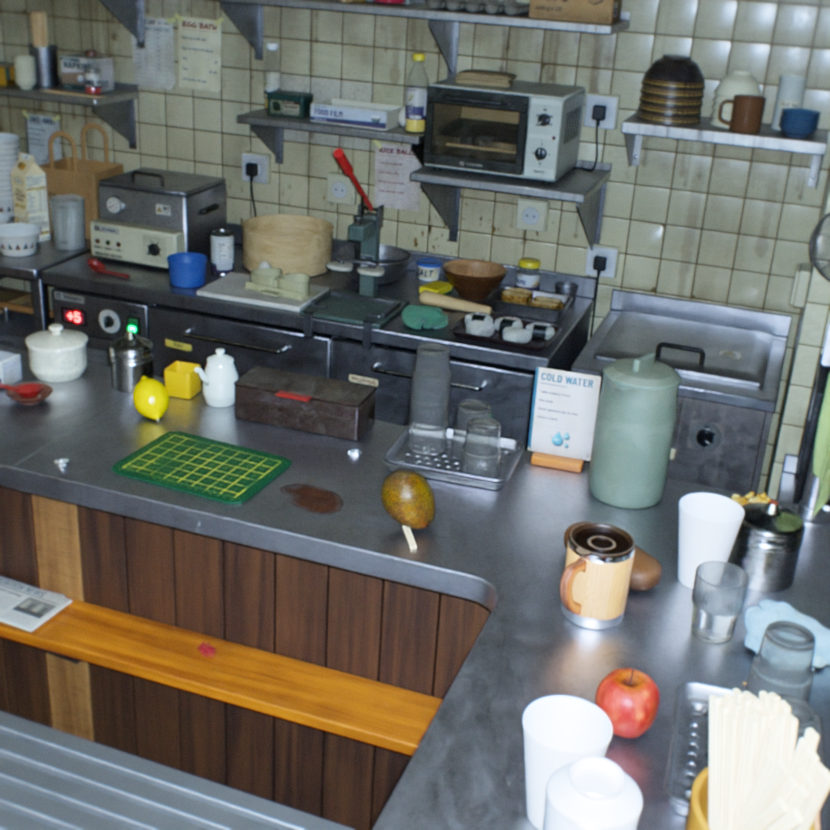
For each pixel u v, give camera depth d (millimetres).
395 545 1593
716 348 2938
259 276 3103
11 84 3534
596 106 3041
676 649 1397
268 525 1625
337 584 1783
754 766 961
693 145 3049
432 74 3223
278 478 1764
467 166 2938
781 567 1518
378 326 2923
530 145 2866
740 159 3022
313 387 1932
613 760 1202
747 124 2772
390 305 3073
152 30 3467
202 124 3530
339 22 3262
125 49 3527
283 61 3362
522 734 1233
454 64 3182
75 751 1461
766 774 910
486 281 3135
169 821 1358
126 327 3234
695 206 3104
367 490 1743
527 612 1455
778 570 1519
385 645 1793
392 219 3426
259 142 3485
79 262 3324
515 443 1888
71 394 2021
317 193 3480
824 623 1470
